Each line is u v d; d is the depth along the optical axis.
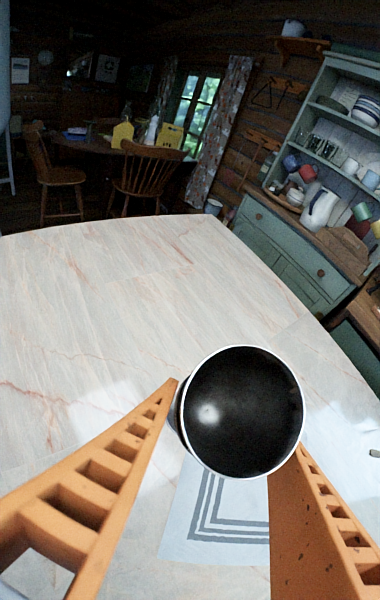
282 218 1.003
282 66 0.853
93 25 1.524
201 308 0.502
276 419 0.070
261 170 1.211
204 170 1.607
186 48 1.343
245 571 0.175
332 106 0.663
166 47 1.510
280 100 0.943
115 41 1.830
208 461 0.057
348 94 0.674
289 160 0.960
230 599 0.144
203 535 0.208
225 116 1.273
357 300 0.572
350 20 0.469
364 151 0.751
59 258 0.472
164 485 0.251
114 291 0.459
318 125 0.882
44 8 1.107
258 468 0.053
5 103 0.977
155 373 0.368
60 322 0.372
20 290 0.384
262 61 0.930
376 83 0.525
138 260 0.547
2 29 0.562
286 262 1.057
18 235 0.480
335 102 0.646
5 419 0.236
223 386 0.096
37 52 1.450
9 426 0.233
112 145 1.315
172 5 1.072
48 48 1.477
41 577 0.119
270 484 0.056
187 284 0.541
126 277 0.496
